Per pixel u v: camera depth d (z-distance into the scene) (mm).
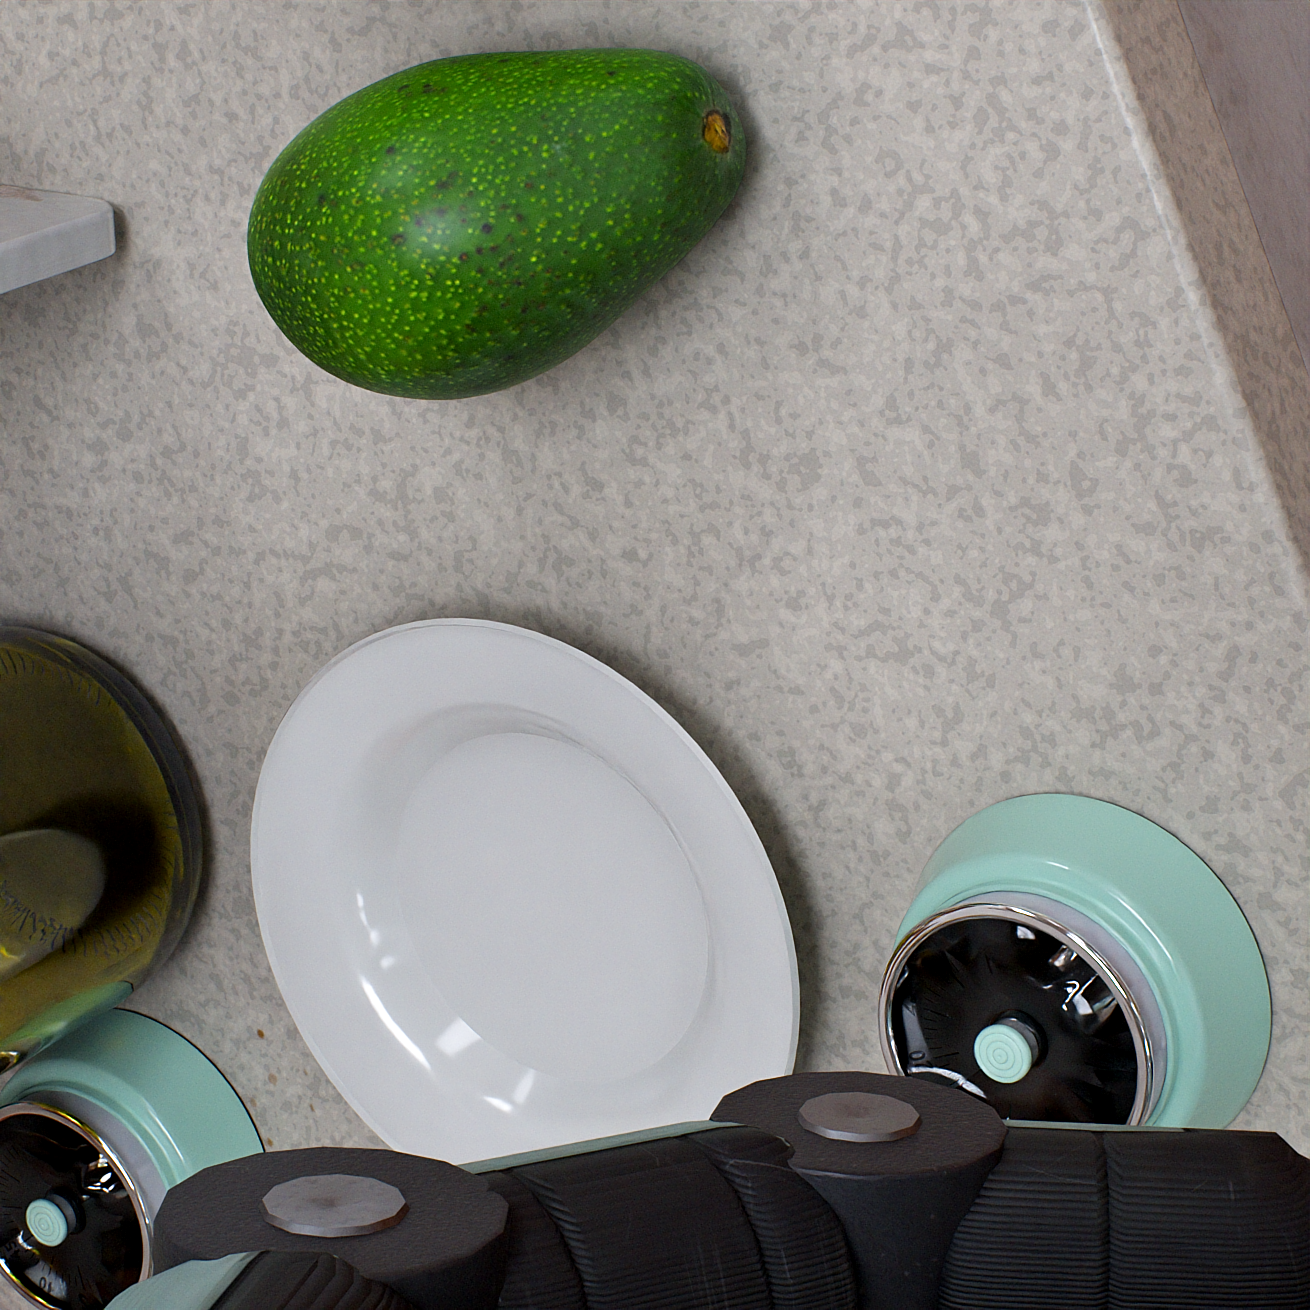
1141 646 594
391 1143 699
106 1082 737
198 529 700
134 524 708
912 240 593
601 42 614
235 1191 231
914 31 581
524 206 575
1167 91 574
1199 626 587
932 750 623
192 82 665
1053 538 597
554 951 678
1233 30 654
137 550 710
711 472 630
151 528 706
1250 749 589
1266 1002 600
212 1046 743
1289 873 593
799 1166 241
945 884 608
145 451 701
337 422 672
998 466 598
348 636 687
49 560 724
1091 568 594
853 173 595
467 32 628
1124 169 568
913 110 585
